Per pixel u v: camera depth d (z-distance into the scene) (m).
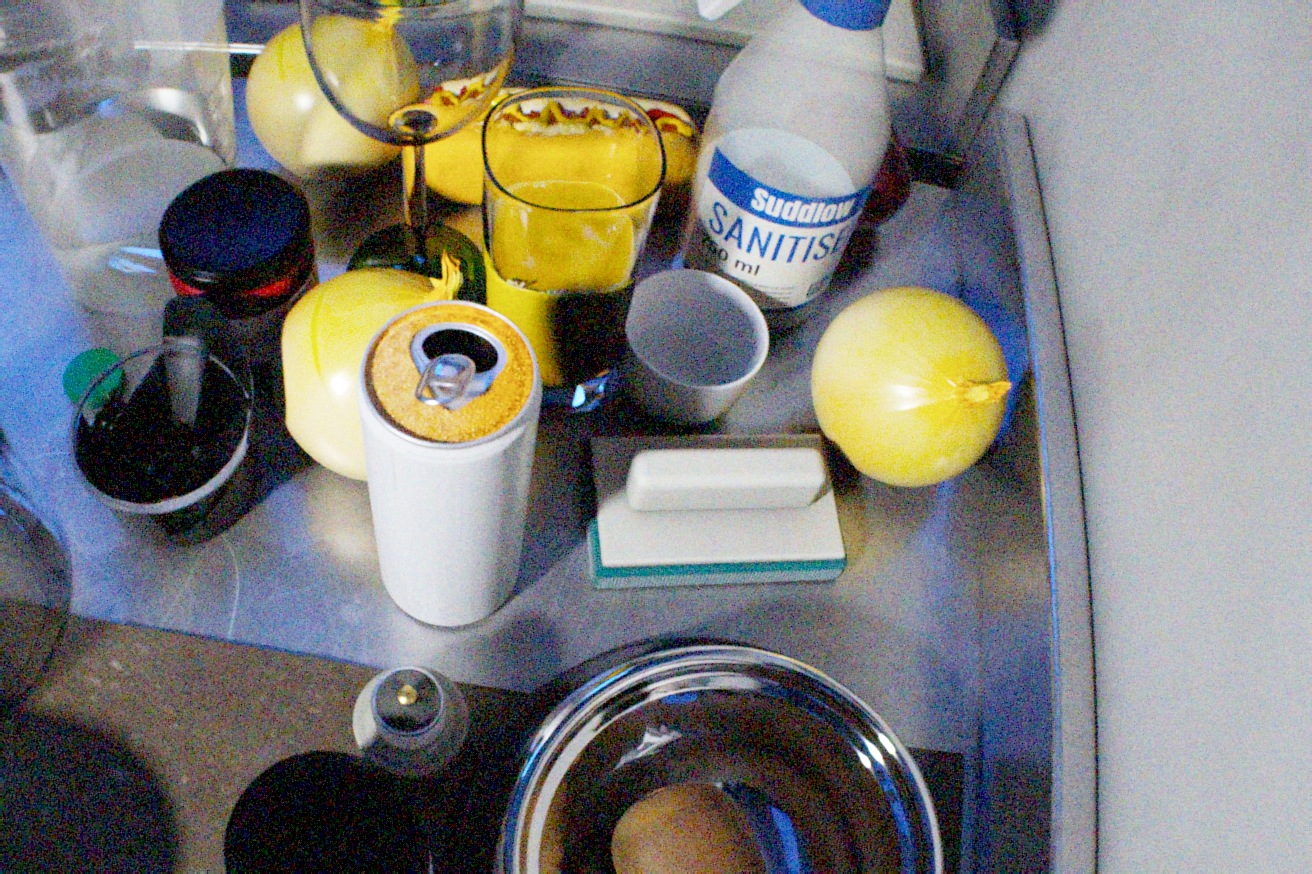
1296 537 0.283
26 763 0.415
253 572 0.460
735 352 0.501
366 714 0.409
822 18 0.374
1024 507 0.448
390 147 0.513
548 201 0.433
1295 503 0.285
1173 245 0.371
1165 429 0.371
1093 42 0.445
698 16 0.633
